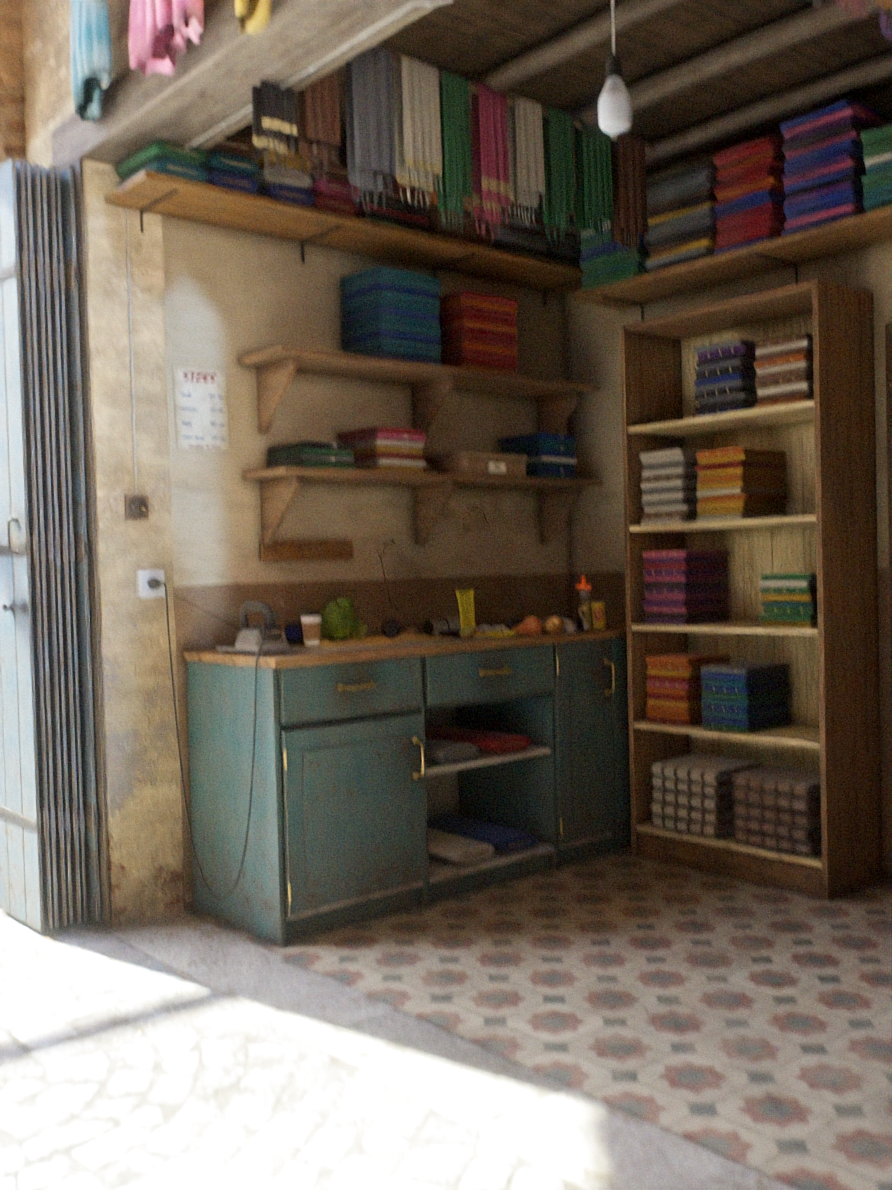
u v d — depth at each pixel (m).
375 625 4.130
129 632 3.517
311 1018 2.734
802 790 3.628
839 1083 2.319
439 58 3.352
